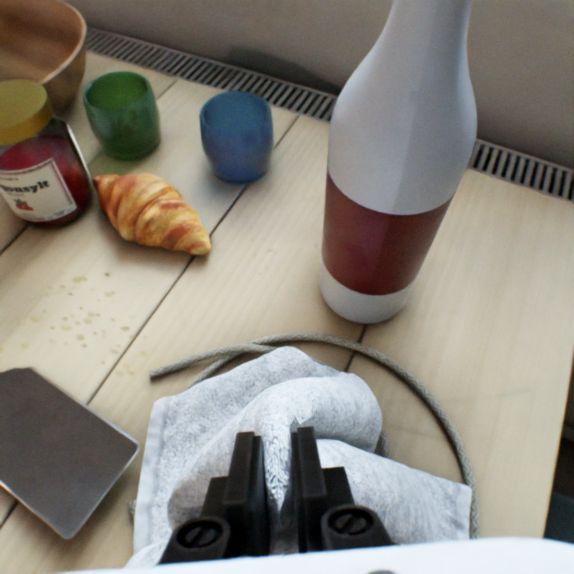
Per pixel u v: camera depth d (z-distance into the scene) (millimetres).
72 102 545
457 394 355
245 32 659
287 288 405
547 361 371
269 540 135
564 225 449
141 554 176
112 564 291
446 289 407
